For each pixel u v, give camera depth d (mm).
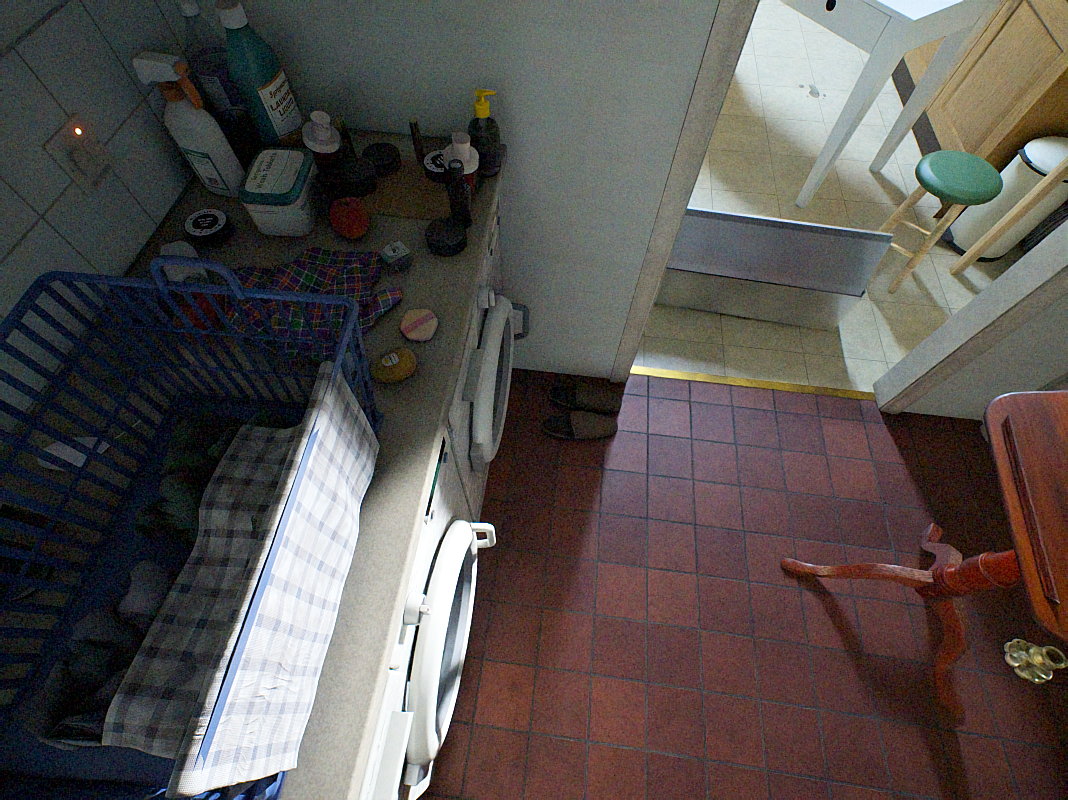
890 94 2857
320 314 863
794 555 1595
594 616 1495
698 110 1010
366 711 598
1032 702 1418
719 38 902
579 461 1737
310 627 543
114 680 558
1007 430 999
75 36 795
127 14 876
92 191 834
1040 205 1985
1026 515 920
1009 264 2230
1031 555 893
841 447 1783
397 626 666
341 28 979
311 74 1061
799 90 2869
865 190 2459
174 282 601
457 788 1294
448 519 1052
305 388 812
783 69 2971
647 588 1537
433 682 855
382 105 1097
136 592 587
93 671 572
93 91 830
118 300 832
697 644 1465
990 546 1624
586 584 1539
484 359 1021
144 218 946
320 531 551
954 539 1632
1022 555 898
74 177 804
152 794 554
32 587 605
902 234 2314
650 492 1687
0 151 712
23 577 595
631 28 918
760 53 3053
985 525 1657
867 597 1539
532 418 1816
